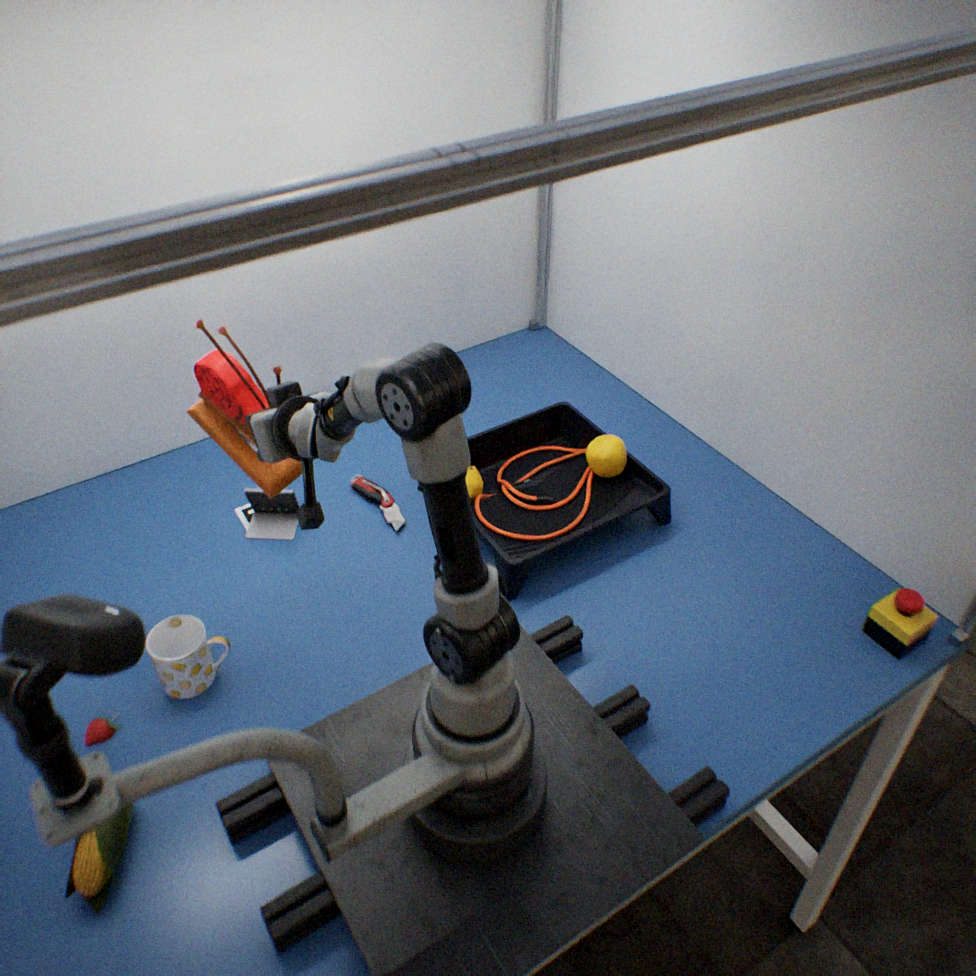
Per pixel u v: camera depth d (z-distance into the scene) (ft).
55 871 3.334
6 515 4.915
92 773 2.252
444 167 1.170
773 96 1.454
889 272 3.934
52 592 4.458
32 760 2.016
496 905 3.075
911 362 3.994
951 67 1.693
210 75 4.363
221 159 4.612
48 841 2.112
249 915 3.206
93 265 0.983
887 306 4.002
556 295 6.298
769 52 4.079
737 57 4.243
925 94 3.521
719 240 4.754
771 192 4.345
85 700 3.943
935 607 4.350
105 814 2.165
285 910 3.106
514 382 5.966
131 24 4.054
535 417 5.267
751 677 4.038
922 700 4.444
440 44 4.962
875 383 4.202
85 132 4.184
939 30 3.390
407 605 4.386
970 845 6.650
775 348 4.674
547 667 3.885
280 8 4.382
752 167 4.393
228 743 2.326
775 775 3.647
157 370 5.042
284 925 3.043
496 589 2.650
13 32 3.819
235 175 4.699
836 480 4.622
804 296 4.389
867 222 3.943
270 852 3.392
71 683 4.016
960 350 3.769
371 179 1.123
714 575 4.546
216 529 4.823
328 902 3.104
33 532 4.806
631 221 5.322
